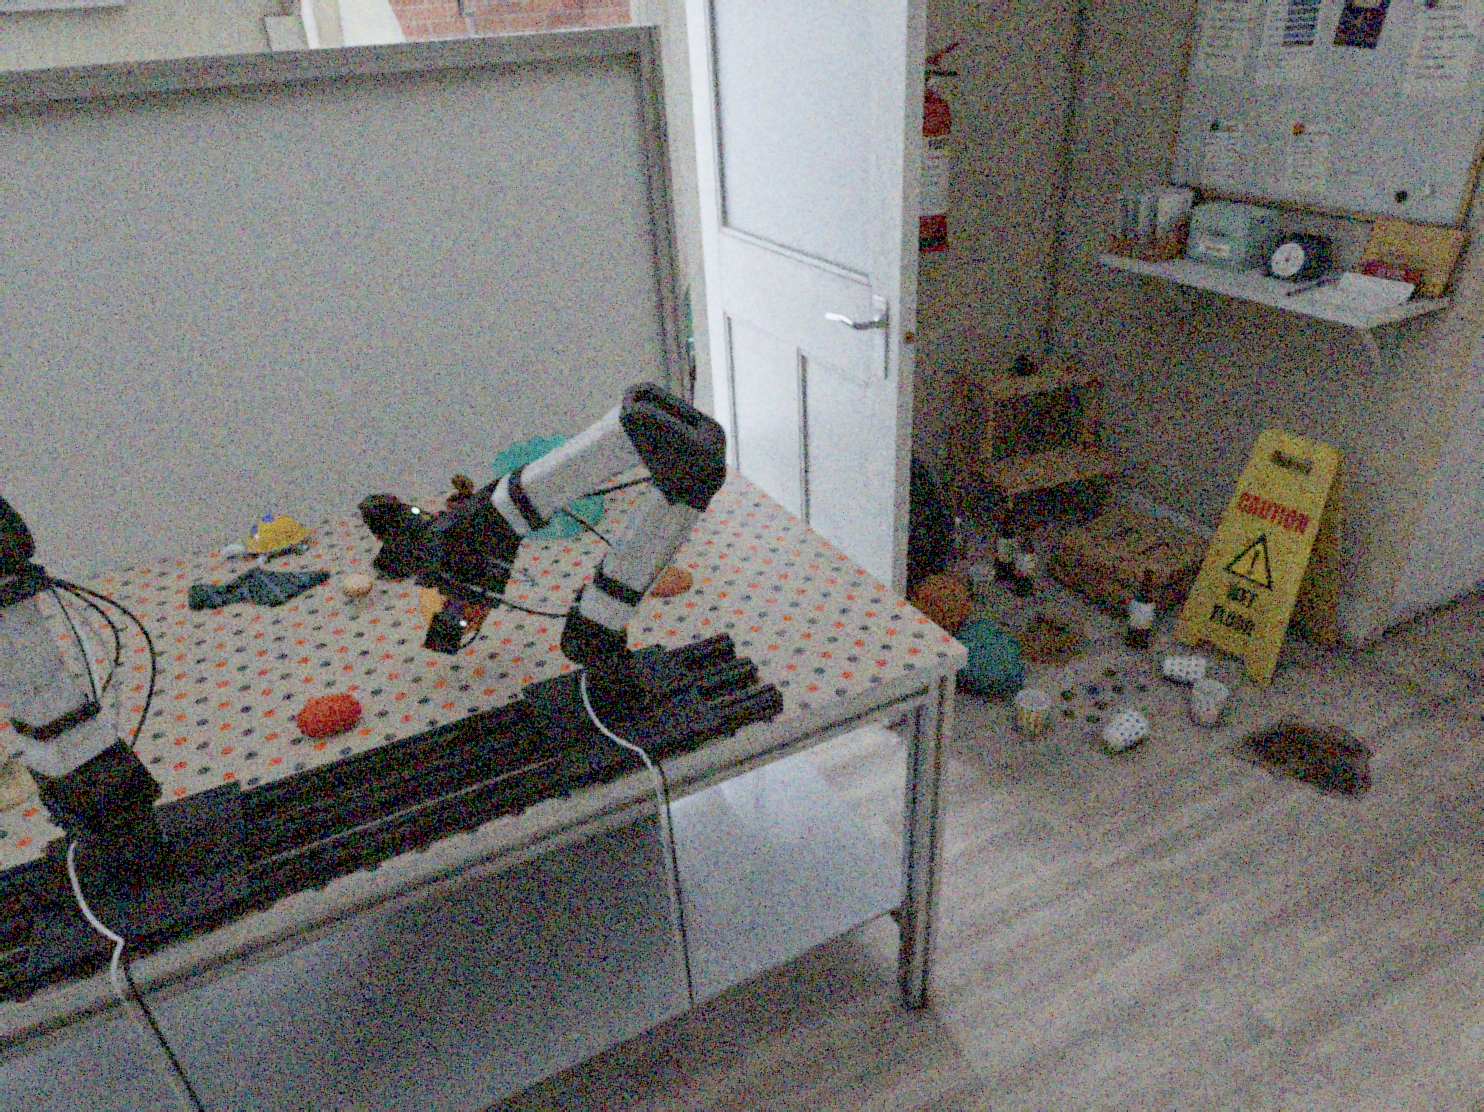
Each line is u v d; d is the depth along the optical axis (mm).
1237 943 1806
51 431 1566
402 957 1601
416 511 1101
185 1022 1518
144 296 1545
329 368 1716
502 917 1661
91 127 1426
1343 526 2508
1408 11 2056
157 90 1412
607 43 1667
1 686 910
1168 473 2979
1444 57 2019
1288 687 2440
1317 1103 1544
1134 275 2895
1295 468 2377
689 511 1056
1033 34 2777
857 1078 1623
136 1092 1422
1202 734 2307
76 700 939
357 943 1631
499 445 1919
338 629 1485
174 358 1601
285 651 1440
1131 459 3099
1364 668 2488
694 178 2647
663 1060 1670
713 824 1821
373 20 3698
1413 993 1699
